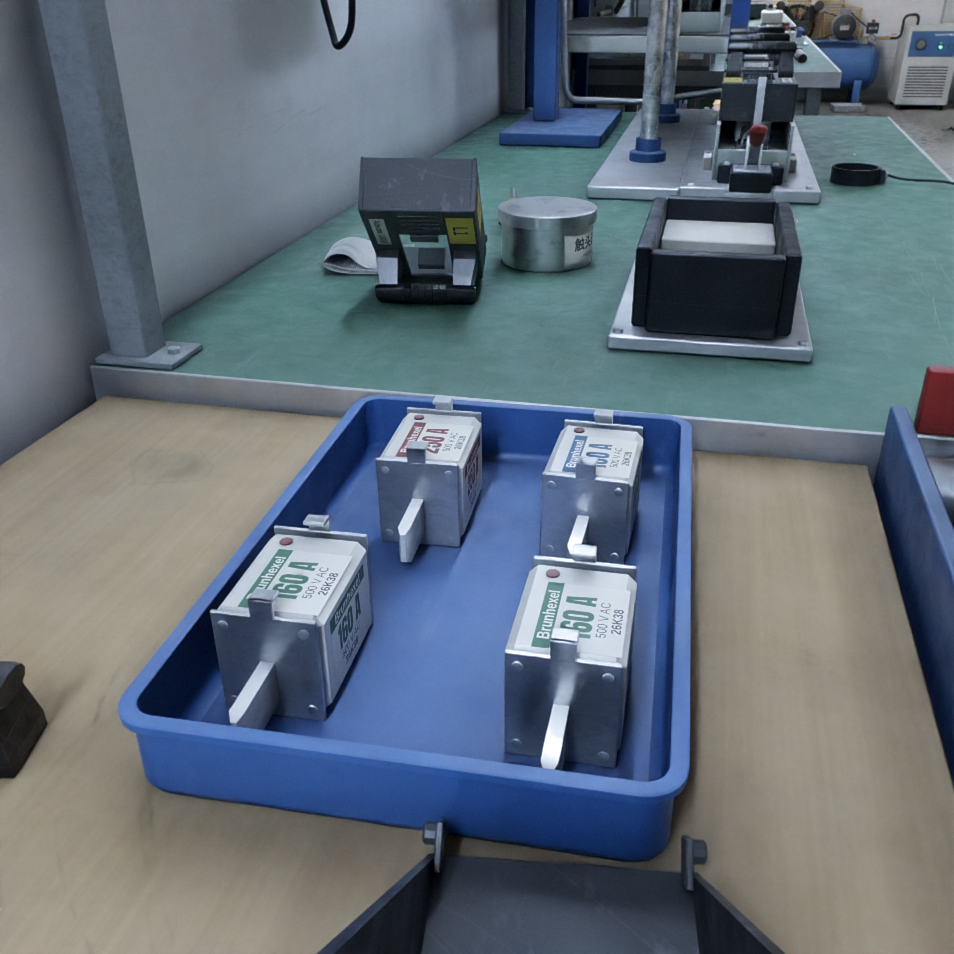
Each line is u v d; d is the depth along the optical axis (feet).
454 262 2.692
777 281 2.277
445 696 1.339
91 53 2.023
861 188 4.141
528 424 1.944
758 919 1.039
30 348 2.143
